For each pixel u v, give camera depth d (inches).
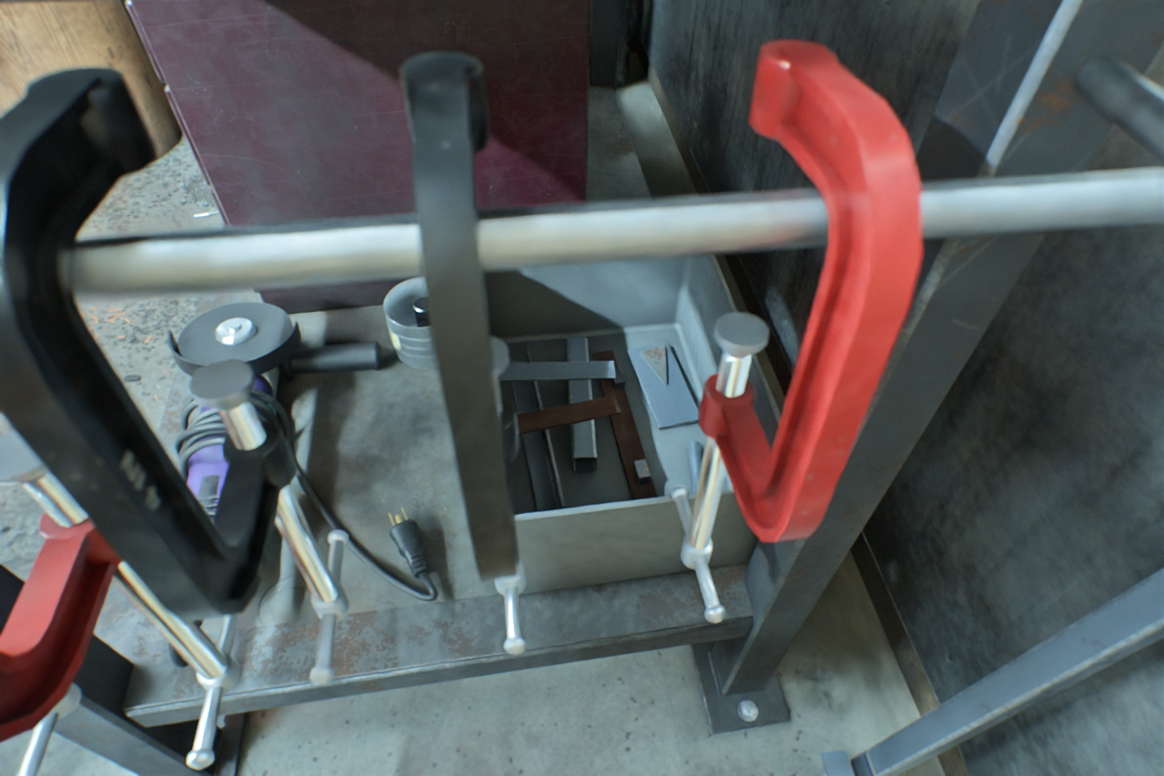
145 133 7.28
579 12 26.10
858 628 33.76
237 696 23.09
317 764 29.10
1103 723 20.83
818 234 7.33
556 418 29.35
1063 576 21.87
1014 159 11.12
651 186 57.65
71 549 11.37
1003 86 10.64
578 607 25.36
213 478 25.04
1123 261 18.63
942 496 27.81
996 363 23.94
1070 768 22.33
